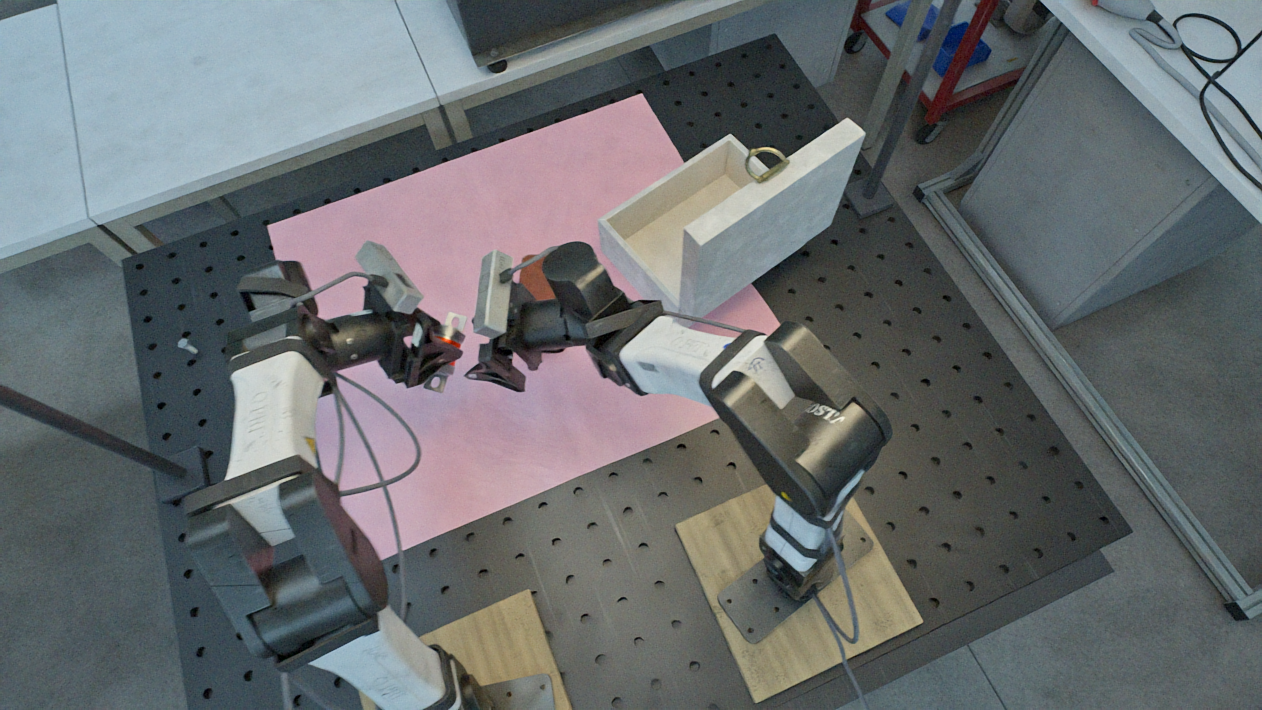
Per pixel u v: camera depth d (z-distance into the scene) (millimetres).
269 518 524
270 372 605
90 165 1315
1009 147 1796
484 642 863
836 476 530
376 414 1003
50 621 1709
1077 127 1586
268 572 519
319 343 673
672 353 640
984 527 912
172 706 1624
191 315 1080
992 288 1958
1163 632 1618
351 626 558
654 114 1210
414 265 1102
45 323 2048
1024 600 878
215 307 1084
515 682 835
